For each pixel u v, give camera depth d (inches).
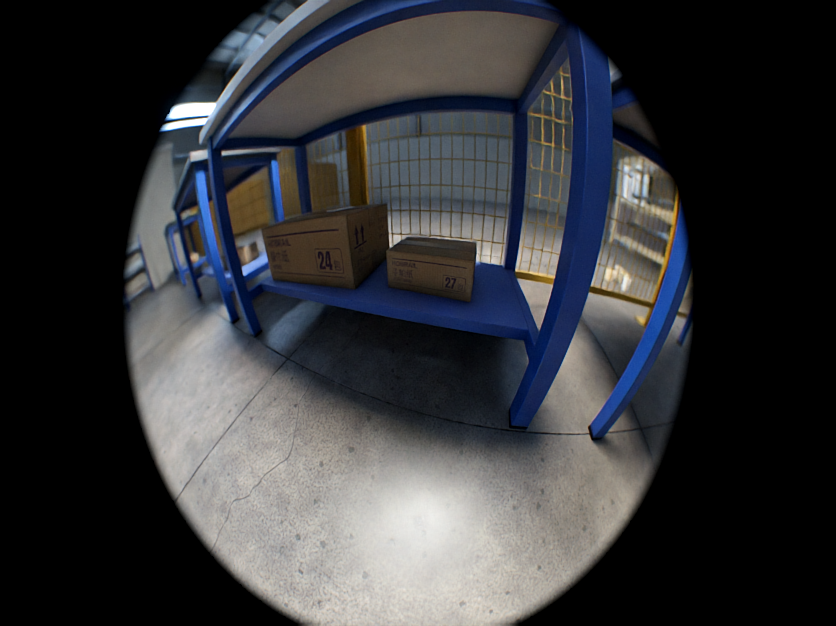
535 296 35.75
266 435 14.50
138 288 49.75
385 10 5.46
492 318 17.78
